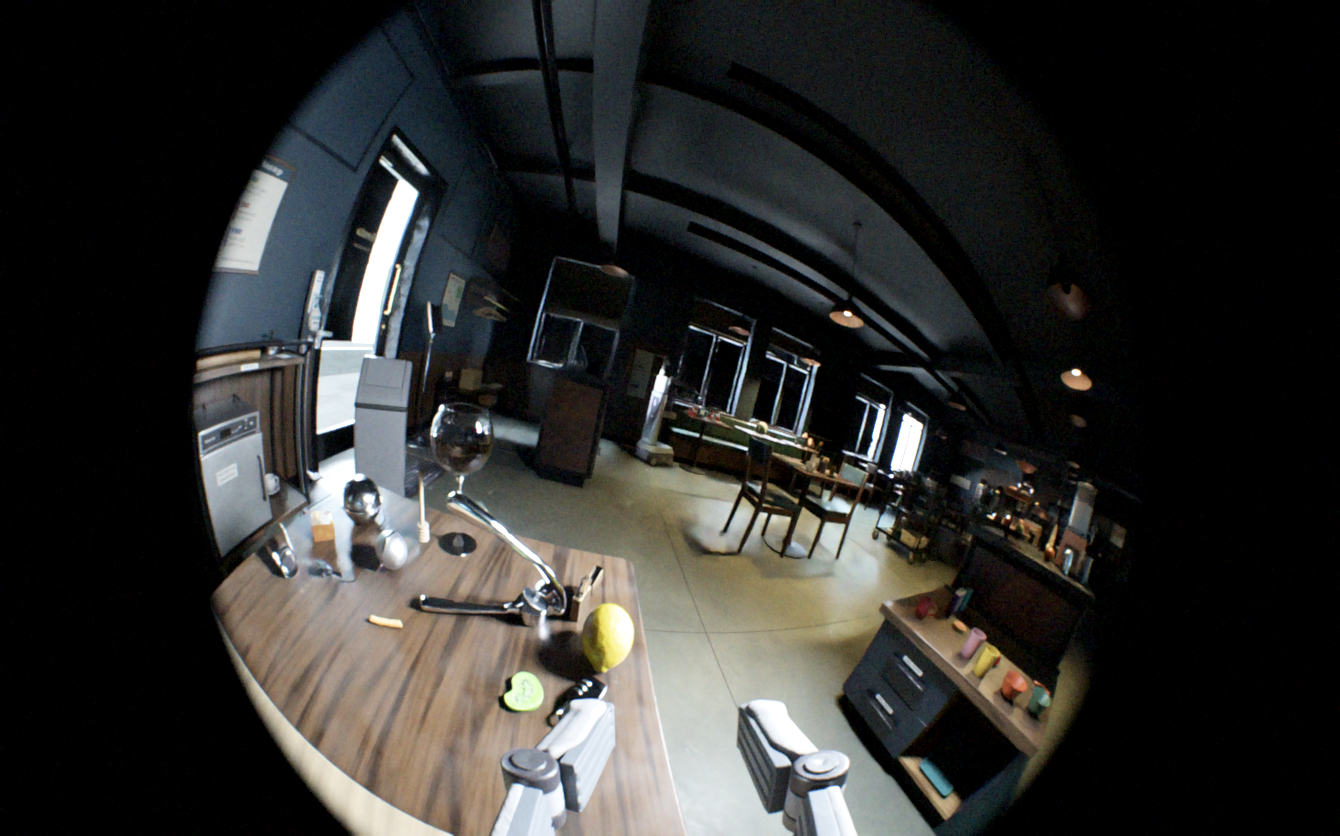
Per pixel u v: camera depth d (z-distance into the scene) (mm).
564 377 2531
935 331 3316
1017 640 481
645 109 1591
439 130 1147
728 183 2409
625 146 1815
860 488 2574
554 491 2508
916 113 692
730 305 4952
